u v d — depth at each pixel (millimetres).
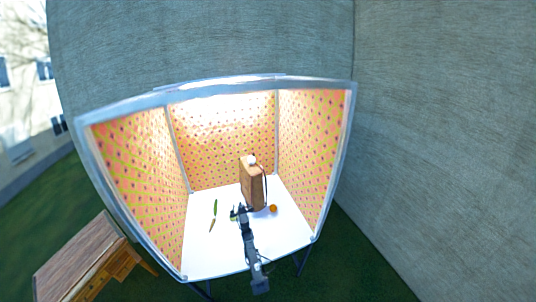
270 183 1486
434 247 614
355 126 1632
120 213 369
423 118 795
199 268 735
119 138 445
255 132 1358
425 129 787
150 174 672
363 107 1465
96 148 291
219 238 947
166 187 852
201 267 742
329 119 686
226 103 1173
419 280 664
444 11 391
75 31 512
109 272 646
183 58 982
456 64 436
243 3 952
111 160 381
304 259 1041
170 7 793
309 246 942
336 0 1132
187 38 934
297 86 414
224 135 1271
